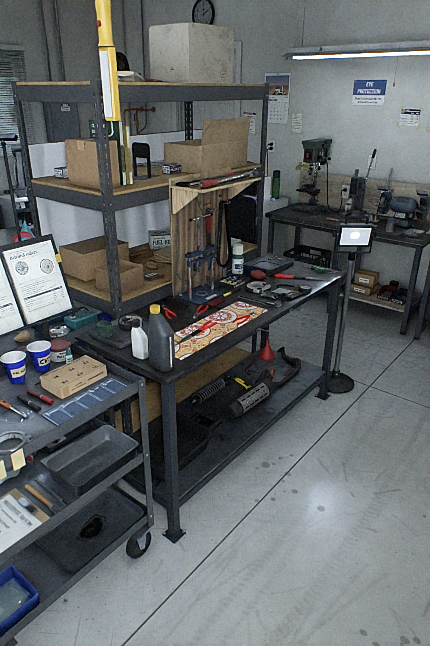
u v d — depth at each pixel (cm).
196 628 180.9
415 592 194.0
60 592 170.4
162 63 256.1
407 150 401.7
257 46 453.6
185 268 247.5
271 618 184.3
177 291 247.7
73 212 270.0
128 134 220.2
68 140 218.7
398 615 185.5
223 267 273.1
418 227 393.9
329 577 199.9
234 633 179.2
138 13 526.6
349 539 216.8
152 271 267.8
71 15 493.8
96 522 199.5
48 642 176.2
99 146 199.2
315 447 272.5
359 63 402.6
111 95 131.1
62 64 496.0
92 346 201.9
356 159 430.8
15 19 453.1
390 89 394.4
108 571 202.2
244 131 275.4
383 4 377.2
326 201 459.9
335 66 415.4
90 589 194.9
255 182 305.2
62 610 187.0
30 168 241.4
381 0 377.2
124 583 197.3
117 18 535.3
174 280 243.5
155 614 185.7
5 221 481.6
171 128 551.3
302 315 431.5
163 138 307.9
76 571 178.9
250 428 255.7
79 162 218.6
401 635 178.7
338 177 444.5
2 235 346.6
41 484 174.3
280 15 430.4
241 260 273.7
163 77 258.7
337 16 401.1
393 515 229.1
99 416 225.4
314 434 282.7
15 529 157.0
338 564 205.4
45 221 258.0
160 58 255.9
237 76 475.3
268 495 240.2
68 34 496.9
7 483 175.8
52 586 174.3
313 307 447.4
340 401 312.7
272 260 300.4
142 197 223.3
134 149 244.1
